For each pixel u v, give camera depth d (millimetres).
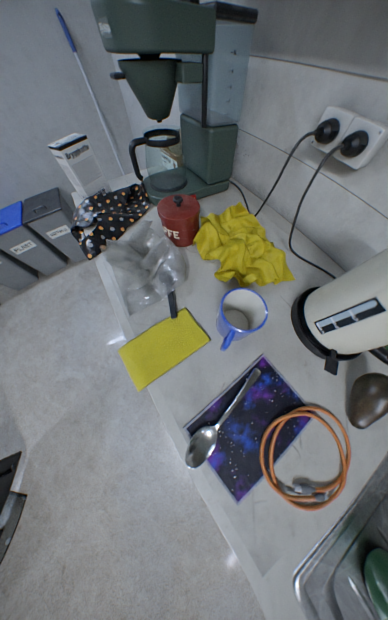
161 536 723
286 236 441
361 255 344
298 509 201
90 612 597
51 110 842
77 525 718
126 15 171
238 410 258
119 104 997
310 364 294
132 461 874
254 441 239
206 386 274
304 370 289
